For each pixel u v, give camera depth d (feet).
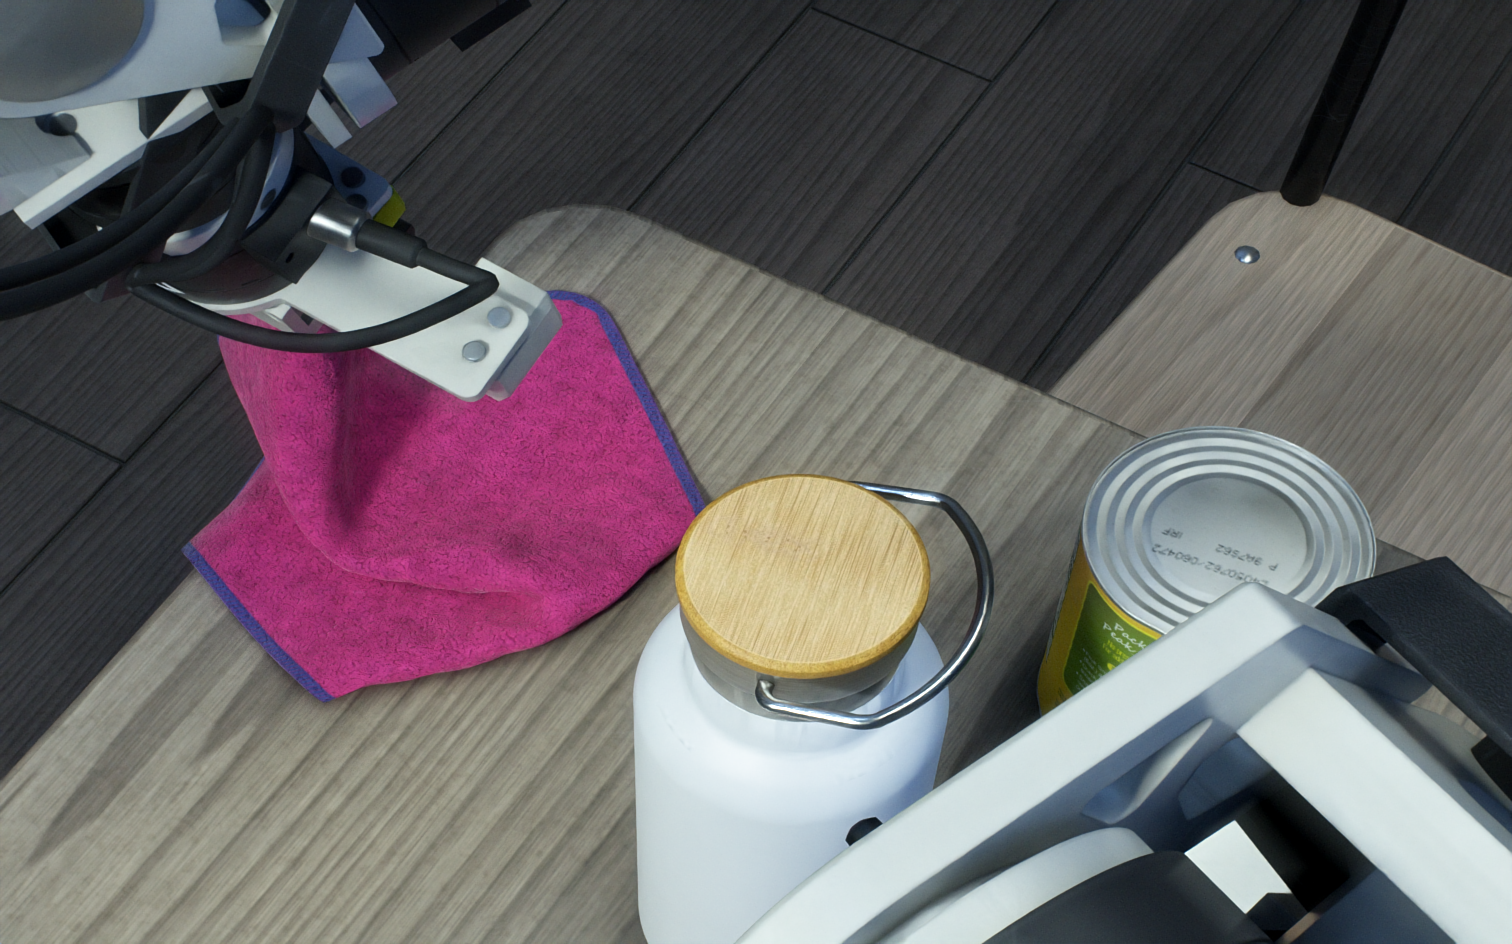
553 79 6.212
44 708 5.238
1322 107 3.957
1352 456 3.840
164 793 2.488
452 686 2.560
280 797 2.489
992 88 6.228
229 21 1.818
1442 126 6.189
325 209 2.033
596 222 2.891
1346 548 2.285
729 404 2.757
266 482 2.687
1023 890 0.761
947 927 0.753
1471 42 6.344
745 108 6.174
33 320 5.780
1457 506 3.795
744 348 2.799
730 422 2.744
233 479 5.556
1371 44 3.835
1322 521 2.300
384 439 2.695
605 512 2.654
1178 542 2.283
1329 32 6.353
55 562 5.431
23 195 1.793
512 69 6.227
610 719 2.543
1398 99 6.234
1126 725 0.786
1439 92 6.250
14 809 2.476
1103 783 0.803
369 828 2.472
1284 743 0.847
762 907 2.134
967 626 2.611
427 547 2.600
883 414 2.754
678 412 2.750
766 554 1.876
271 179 1.991
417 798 2.491
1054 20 6.355
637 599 2.620
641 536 2.624
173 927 2.412
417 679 2.564
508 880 2.446
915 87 6.223
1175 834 0.914
